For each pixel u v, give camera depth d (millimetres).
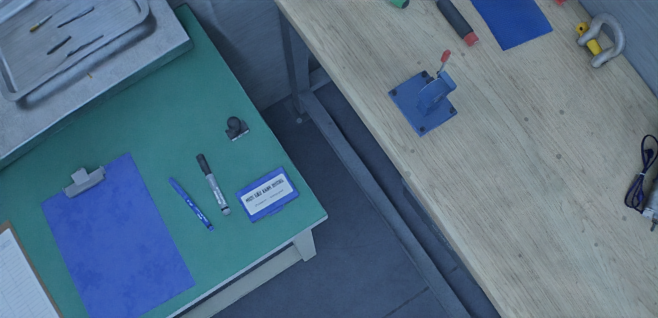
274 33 1578
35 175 1078
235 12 1361
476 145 1106
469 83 1141
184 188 1075
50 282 1021
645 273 1039
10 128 1010
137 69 1045
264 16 1462
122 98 1124
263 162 1091
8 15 1070
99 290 1016
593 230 1062
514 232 1059
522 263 1044
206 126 1109
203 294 1025
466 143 1106
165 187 1075
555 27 1183
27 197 1065
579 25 1151
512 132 1114
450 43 1166
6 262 1025
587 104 1134
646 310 1019
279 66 1793
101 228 1048
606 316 1016
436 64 1152
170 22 1072
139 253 1037
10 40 1058
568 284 1033
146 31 1066
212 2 1264
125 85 1064
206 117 1114
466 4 1193
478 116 1122
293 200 1071
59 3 1081
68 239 1041
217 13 1317
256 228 1056
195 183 1078
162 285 1021
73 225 1049
